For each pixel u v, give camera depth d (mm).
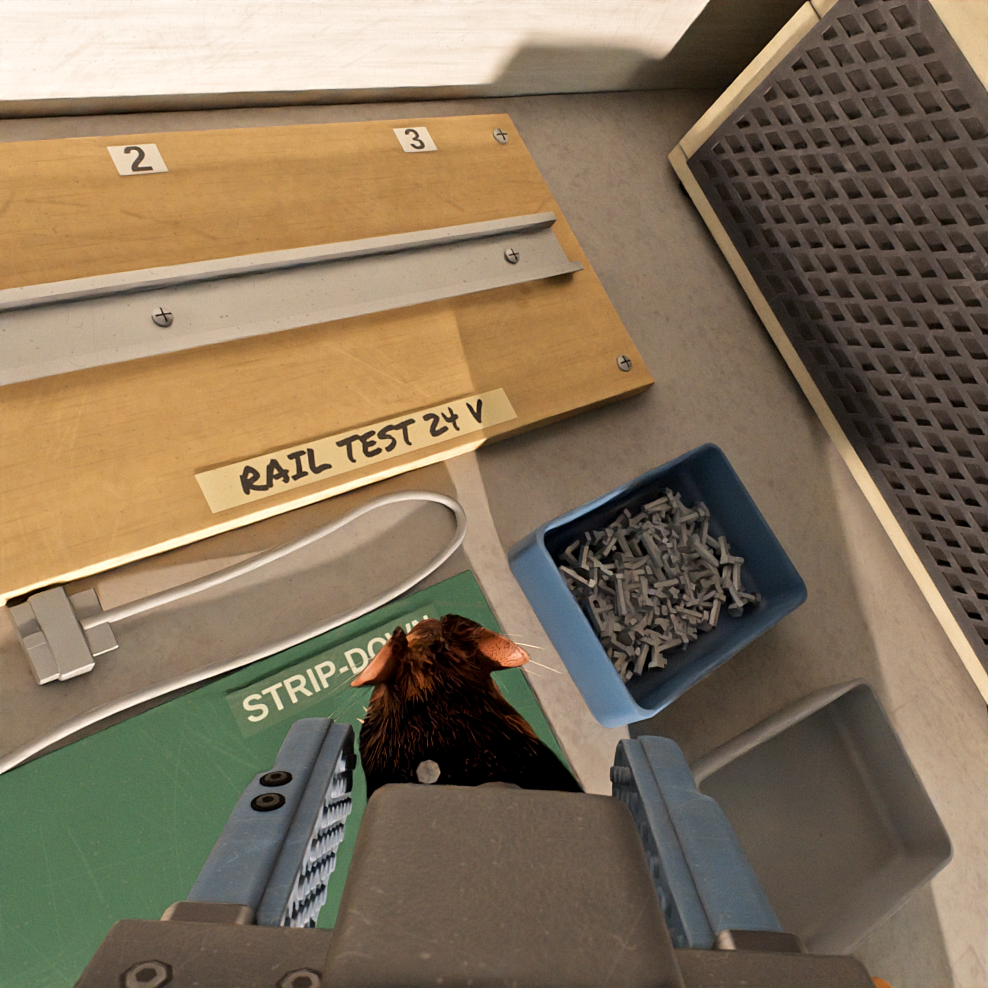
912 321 470
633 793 145
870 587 507
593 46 516
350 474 362
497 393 415
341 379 377
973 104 416
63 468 310
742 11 557
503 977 62
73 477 311
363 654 345
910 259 459
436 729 148
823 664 466
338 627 345
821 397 523
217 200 382
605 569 406
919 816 427
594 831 80
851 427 511
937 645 515
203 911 104
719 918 110
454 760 145
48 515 302
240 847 118
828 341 509
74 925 270
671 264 532
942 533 491
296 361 370
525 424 416
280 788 133
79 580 310
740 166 516
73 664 291
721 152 525
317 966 87
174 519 321
